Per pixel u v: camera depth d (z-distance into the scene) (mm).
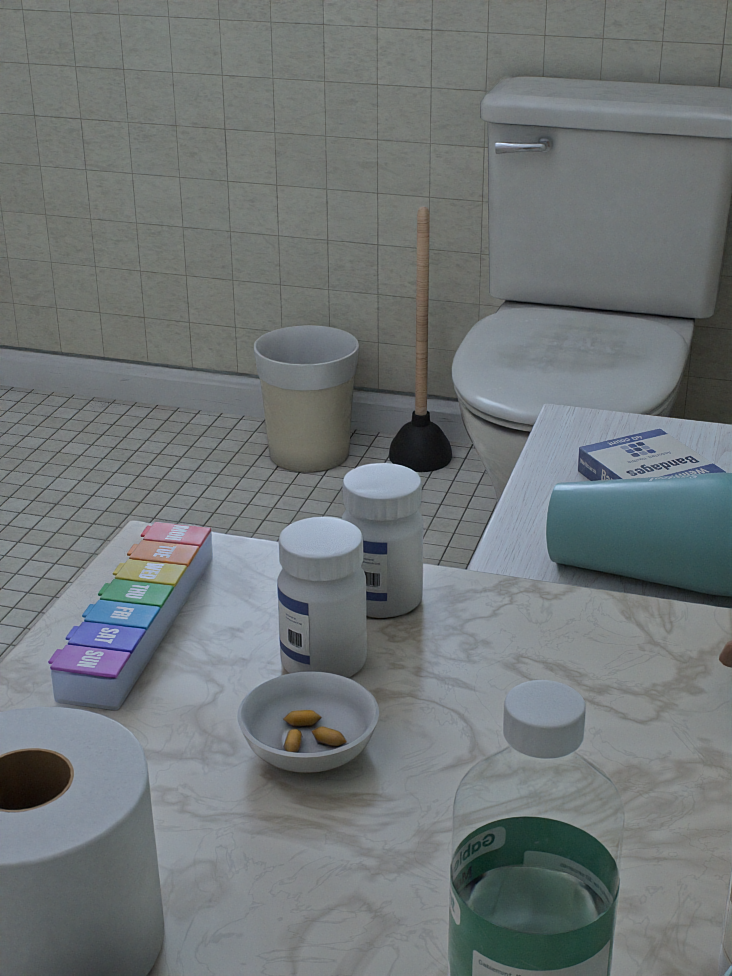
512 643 930
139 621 909
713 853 757
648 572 1077
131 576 957
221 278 3130
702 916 718
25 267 3261
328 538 871
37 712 701
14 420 3251
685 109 2488
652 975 685
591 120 2530
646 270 2643
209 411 3285
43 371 3369
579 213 2628
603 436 1331
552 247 2674
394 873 746
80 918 634
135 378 3304
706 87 2619
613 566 1089
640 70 2682
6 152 3143
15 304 3314
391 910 723
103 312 3255
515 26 2711
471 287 2972
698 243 2591
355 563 866
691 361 2907
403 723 857
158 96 2982
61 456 3090
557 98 2556
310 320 3114
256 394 3231
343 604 868
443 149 2858
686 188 2550
